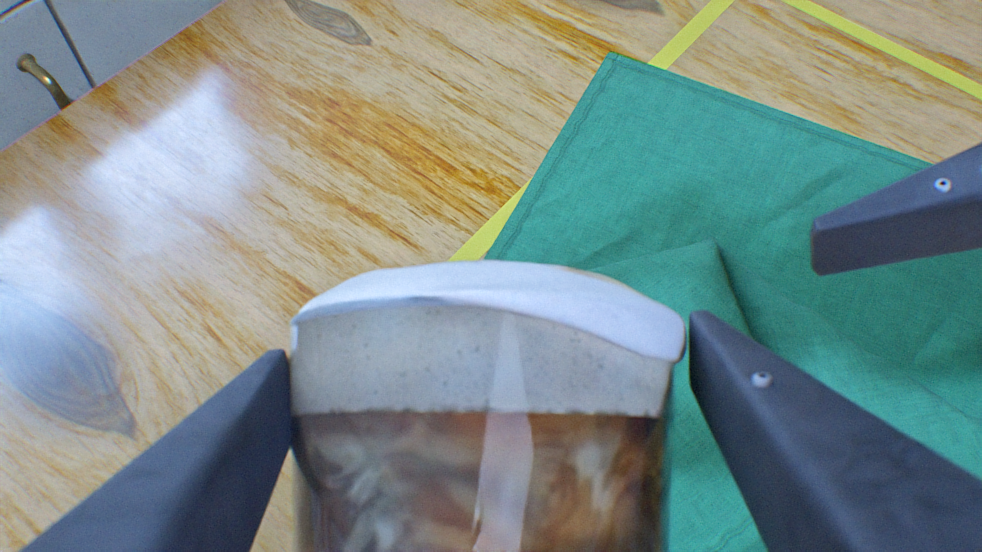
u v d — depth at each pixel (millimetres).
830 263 181
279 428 160
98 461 424
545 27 598
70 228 500
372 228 503
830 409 121
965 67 582
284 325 467
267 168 526
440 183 522
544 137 543
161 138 538
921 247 176
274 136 540
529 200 514
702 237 501
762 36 596
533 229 502
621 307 145
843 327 470
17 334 462
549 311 139
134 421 436
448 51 584
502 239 498
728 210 512
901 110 560
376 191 518
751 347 145
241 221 504
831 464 107
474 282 143
